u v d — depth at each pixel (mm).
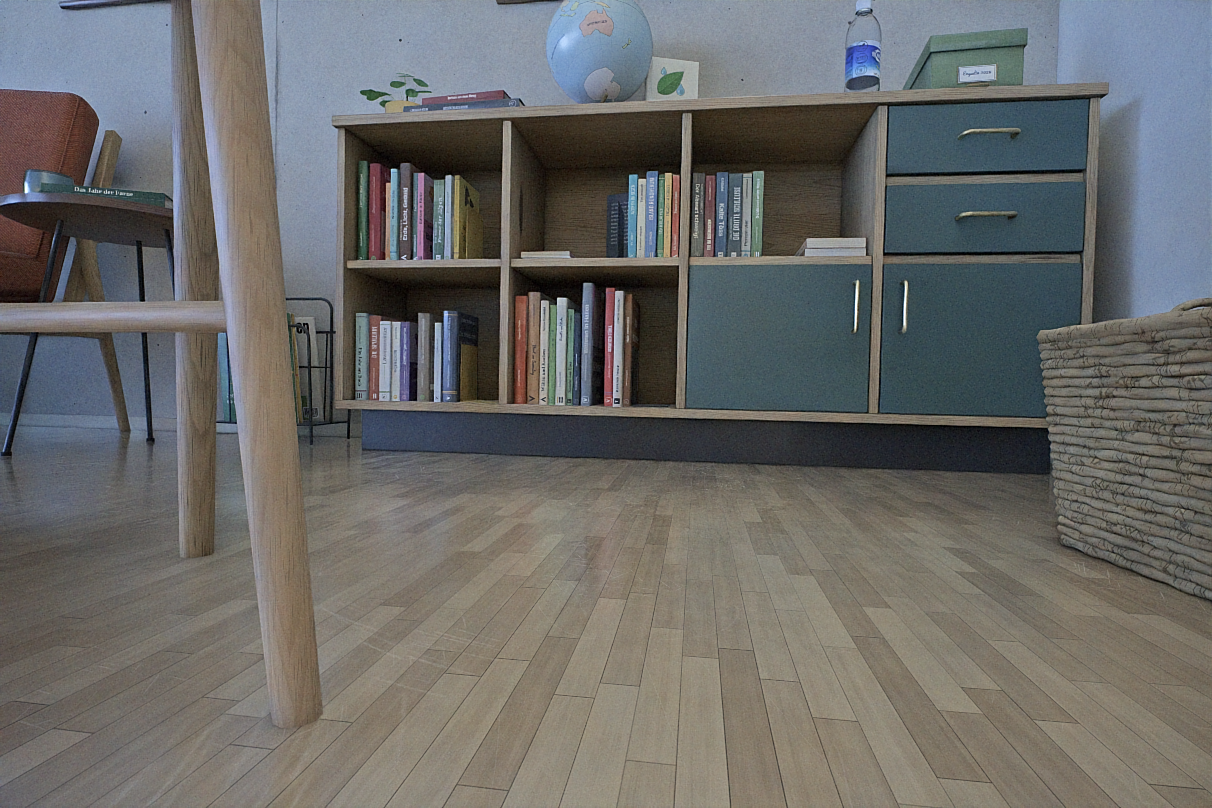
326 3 1822
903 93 1273
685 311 1363
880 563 616
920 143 1281
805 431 1380
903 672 379
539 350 1465
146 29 1909
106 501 840
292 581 305
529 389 1467
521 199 1501
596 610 474
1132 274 1263
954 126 1271
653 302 1691
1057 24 1547
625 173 1691
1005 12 1563
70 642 396
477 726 311
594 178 1704
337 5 1817
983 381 1277
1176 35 1155
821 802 258
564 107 1374
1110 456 617
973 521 824
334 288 1844
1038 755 294
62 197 1214
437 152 1614
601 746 296
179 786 259
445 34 1773
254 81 296
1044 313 1257
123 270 1944
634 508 868
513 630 432
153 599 476
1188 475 531
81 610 450
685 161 1354
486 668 374
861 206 1409
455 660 384
